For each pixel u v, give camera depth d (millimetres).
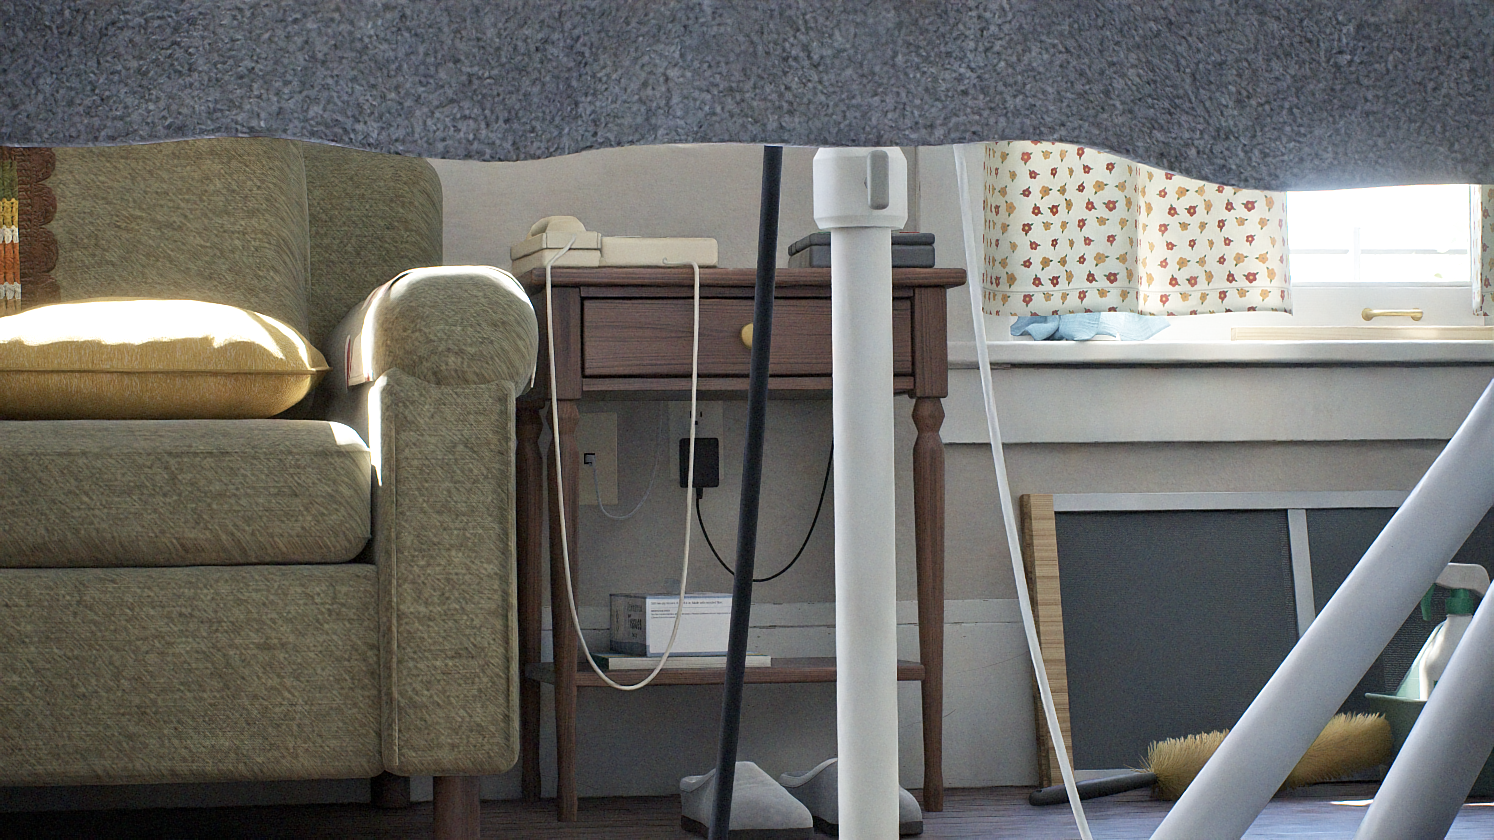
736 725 1271
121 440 3701
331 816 4364
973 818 4223
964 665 4708
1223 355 4758
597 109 1228
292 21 1185
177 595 3702
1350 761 4525
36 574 3685
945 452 4733
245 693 3712
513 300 3770
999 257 4699
